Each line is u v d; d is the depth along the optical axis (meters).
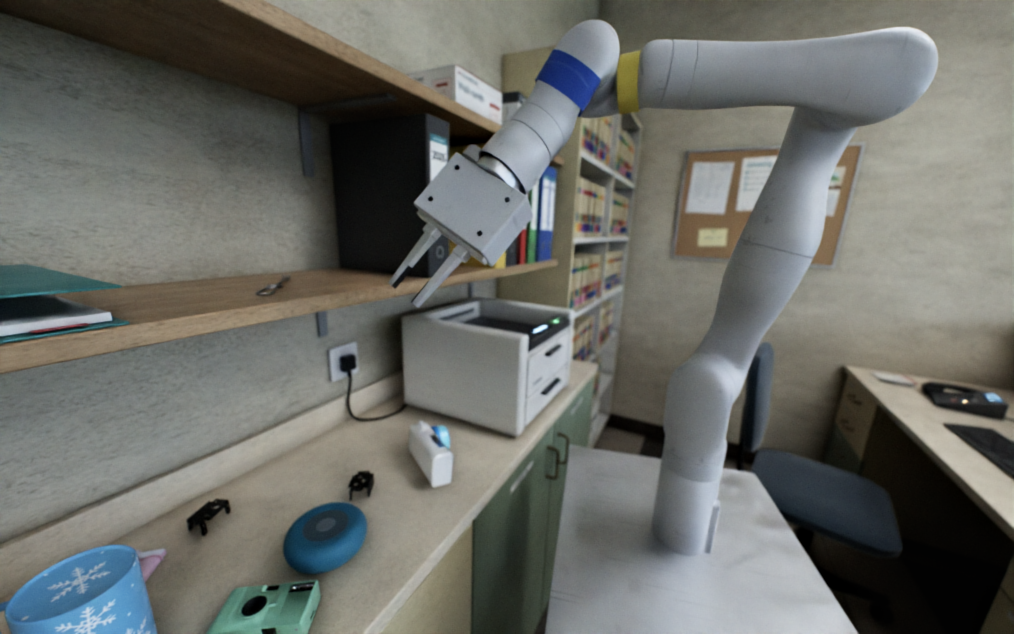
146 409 0.636
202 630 0.483
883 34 0.386
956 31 1.697
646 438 2.699
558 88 0.433
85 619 0.391
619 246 2.517
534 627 1.270
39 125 0.494
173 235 0.634
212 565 0.573
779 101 0.427
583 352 1.936
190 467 0.691
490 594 0.878
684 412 0.586
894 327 1.997
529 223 1.188
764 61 0.413
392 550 0.612
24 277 0.398
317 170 0.844
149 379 0.634
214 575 0.557
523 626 1.153
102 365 0.580
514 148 0.428
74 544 0.568
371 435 0.939
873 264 1.983
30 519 0.537
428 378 1.033
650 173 2.366
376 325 1.068
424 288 0.444
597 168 1.691
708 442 0.574
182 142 0.627
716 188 2.214
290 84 0.658
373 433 0.948
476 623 0.830
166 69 0.596
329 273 0.815
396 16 0.975
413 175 0.763
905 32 0.383
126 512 0.618
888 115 0.412
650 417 2.684
